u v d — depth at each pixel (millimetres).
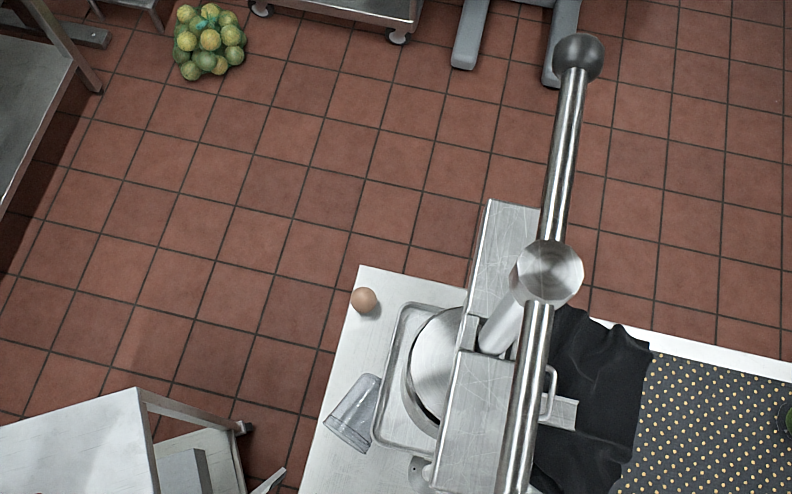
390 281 1060
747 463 956
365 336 1026
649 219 2059
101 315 1934
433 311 883
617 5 2376
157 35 2314
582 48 417
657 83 2250
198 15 2348
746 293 1969
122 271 1985
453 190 2093
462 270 1992
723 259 2009
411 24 2132
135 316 1933
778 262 2006
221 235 2031
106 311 1938
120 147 2145
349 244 2022
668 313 1944
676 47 2307
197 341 1906
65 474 957
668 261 2006
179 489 1458
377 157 2136
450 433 517
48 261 1996
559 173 393
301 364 1883
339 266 1995
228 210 2063
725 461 957
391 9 2162
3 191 1841
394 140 2160
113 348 1897
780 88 2245
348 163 2127
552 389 732
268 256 2006
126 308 1942
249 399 1845
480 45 2306
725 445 965
